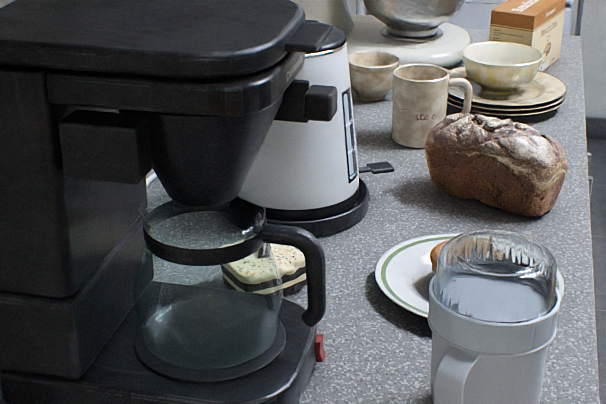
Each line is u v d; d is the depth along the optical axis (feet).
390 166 4.147
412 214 4.052
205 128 2.484
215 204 2.710
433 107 4.575
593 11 12.155
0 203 2.599
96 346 2.884
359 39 5.836
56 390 2.826
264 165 3.808
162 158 2.594
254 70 2.368
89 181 2.723
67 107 2.546
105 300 2.915
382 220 4.004
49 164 2.522
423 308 3.315
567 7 10.117
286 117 2.786
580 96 5.307
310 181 3.810
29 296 2.723
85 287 2.779
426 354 3.163
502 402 2.688
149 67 2.338
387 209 4.093
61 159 2.544
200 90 2.333
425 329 3.292
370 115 5.058
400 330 3.286
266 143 3.774
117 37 2.424
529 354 2.618
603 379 8.124
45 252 2.632
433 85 4.524
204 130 2.487
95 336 2.870
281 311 3.143
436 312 2.676
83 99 2.414
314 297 2.824
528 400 2.722
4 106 2.473
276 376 2.834
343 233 3.904
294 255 3.462
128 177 2.484
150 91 2.363
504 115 5.056
